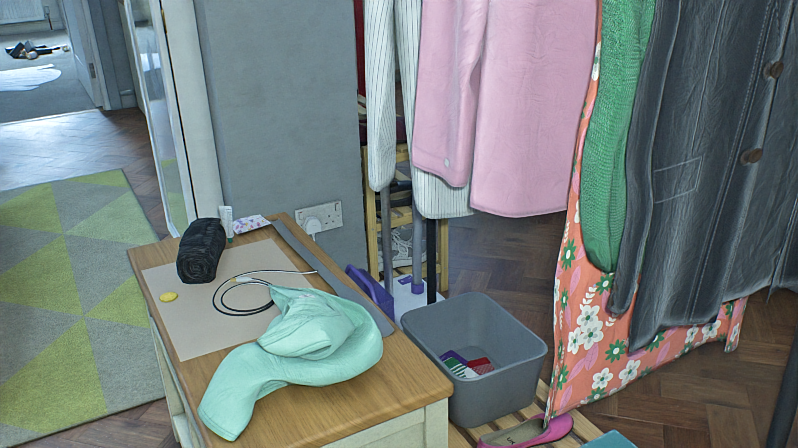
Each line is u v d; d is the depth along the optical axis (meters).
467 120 0.986
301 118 1.969
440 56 0.999
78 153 3.919
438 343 1.841
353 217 2.177
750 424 1.836
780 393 0.935
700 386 1.978
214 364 1.215
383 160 1.252
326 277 1.470
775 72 0.793
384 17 1.127
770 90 0.807
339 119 2.027
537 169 1.067
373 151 1.229
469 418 1.589
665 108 0.735
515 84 0.979
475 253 2.726
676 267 0.873
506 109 0.989
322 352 1.064
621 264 0.821
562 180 1.105
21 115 4.634
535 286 2.491
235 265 1.532
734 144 0.824
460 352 1.864
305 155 2.018
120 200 3.285
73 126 4.379
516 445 1.519
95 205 3.241
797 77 0.855
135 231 2.979
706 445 1.773
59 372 2.114
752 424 1.836
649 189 0.768
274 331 1.052
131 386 2.044
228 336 1.289
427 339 1.821
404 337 1.271
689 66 0.729
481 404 1.577
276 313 1.354
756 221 0.932
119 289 2.547
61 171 3.672
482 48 0.952
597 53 0.859
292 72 1.905
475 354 1.854
